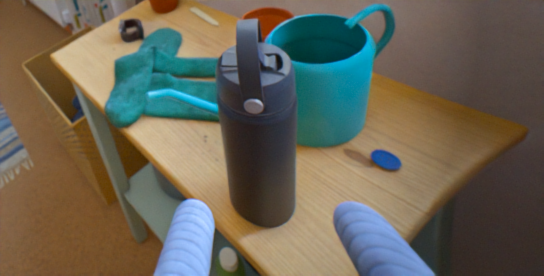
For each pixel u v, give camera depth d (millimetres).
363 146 468
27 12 2687
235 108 333
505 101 585
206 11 804
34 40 2332
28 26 2505
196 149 521
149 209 965
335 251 387
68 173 1434
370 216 134
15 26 2551
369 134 480
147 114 592
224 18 767
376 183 431
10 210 1360
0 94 1953
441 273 613
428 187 424
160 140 549
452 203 553
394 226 399
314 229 405
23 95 1899
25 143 1619
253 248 402
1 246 1254
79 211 1291
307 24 508
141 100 600
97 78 703
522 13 524
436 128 474
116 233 1196
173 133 554
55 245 1211
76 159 1406
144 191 1011
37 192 1396
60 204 1331
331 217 411
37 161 1520
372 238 123
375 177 436
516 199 659
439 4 567
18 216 1331
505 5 527
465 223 739
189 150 523
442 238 575
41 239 1239
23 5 2803
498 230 708
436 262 598
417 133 471
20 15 2674
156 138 554
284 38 515
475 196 695
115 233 1197
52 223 1278
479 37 559
